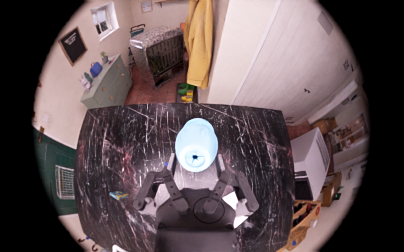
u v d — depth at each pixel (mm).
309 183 493
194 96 1769
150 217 382
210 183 504
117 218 323
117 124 580
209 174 524
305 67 461
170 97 1728
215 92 814
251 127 660
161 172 123
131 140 551
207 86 837
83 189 322
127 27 1269
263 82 703
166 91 1776
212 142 154
